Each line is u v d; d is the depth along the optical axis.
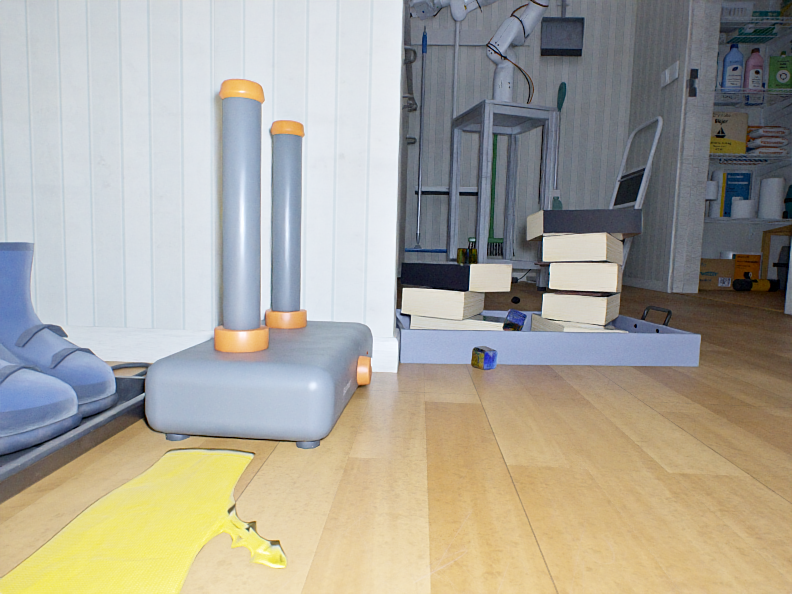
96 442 0.438
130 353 0.760
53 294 0.765
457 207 2.636
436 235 3.285
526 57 3.161
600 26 3.124
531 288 2.601
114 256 0.755
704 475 0.421
